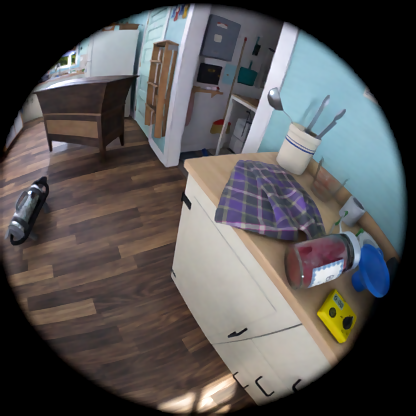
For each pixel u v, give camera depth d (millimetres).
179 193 1664
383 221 378
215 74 1509
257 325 380
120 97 1528
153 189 1635
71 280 901
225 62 1506
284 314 294
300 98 543
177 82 1265
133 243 1218
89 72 1781
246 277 378
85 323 748
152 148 2132
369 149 377
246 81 1763
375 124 324
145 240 1257
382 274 254
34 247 940
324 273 216
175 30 1052
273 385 351
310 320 229
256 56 1552
